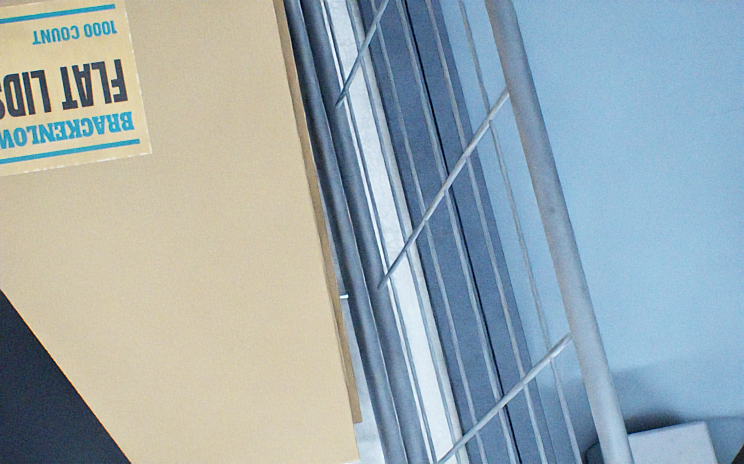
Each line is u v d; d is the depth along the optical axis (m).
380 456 2.113
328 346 1.992
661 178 2.382
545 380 2.280
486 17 2.403
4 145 1.949
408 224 2.196
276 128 2.011
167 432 1.946
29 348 0.100
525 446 2.133
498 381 2.149
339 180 2.144
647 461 2.212
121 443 1.935
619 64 2.417
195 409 1.955
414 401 2.088
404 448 2.120
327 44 2.188
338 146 2.156
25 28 1.969
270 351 1.978
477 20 2.399
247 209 1.993
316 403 1.981
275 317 1.984
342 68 2.121
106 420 1.934
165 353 1.956
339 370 1.991
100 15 1.987
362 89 2.234
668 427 2.230
